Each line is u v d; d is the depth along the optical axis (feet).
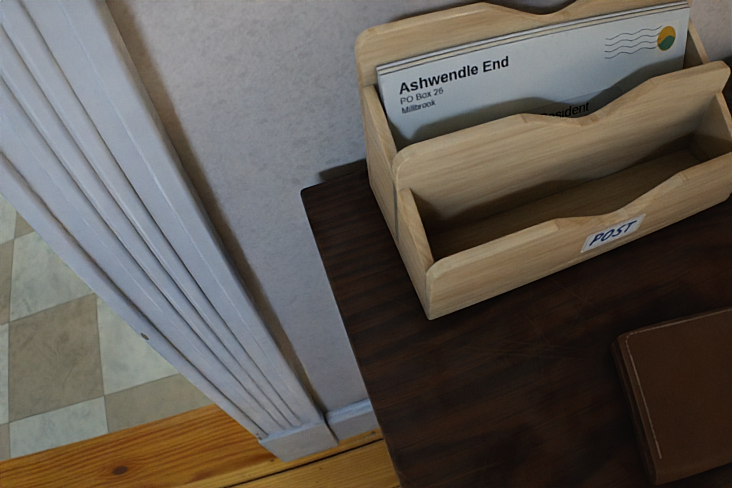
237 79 1.083
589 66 1.070
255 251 1.589
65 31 0.800
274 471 3.488
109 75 0.884
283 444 3.093
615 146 1.109
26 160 0.975
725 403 0.855
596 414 0.937
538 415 0.950
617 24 1.023
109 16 0.839
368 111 1.005
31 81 0.837
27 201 1.034
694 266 1.084
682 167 1.200
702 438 0.827
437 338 1.058
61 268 4.576
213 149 1.215
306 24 1.030
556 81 1.071
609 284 1.084
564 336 1.032
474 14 0.933
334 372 2.601
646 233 1.127
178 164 1.154
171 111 1.086
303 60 1.101
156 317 1.601
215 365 1.975
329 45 1.091
